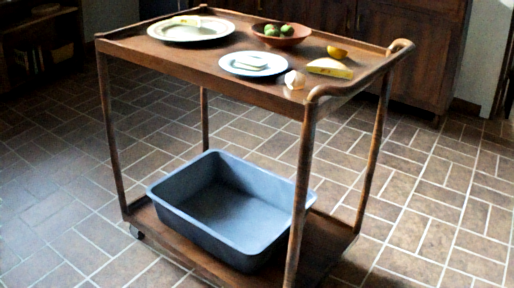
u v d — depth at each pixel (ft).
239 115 8.086
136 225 4.728
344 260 4.922
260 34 3.875
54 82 9.358
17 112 7.977
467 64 8.276
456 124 8.145
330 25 8.097
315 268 4.275
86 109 8.143
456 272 4.663
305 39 4.034
